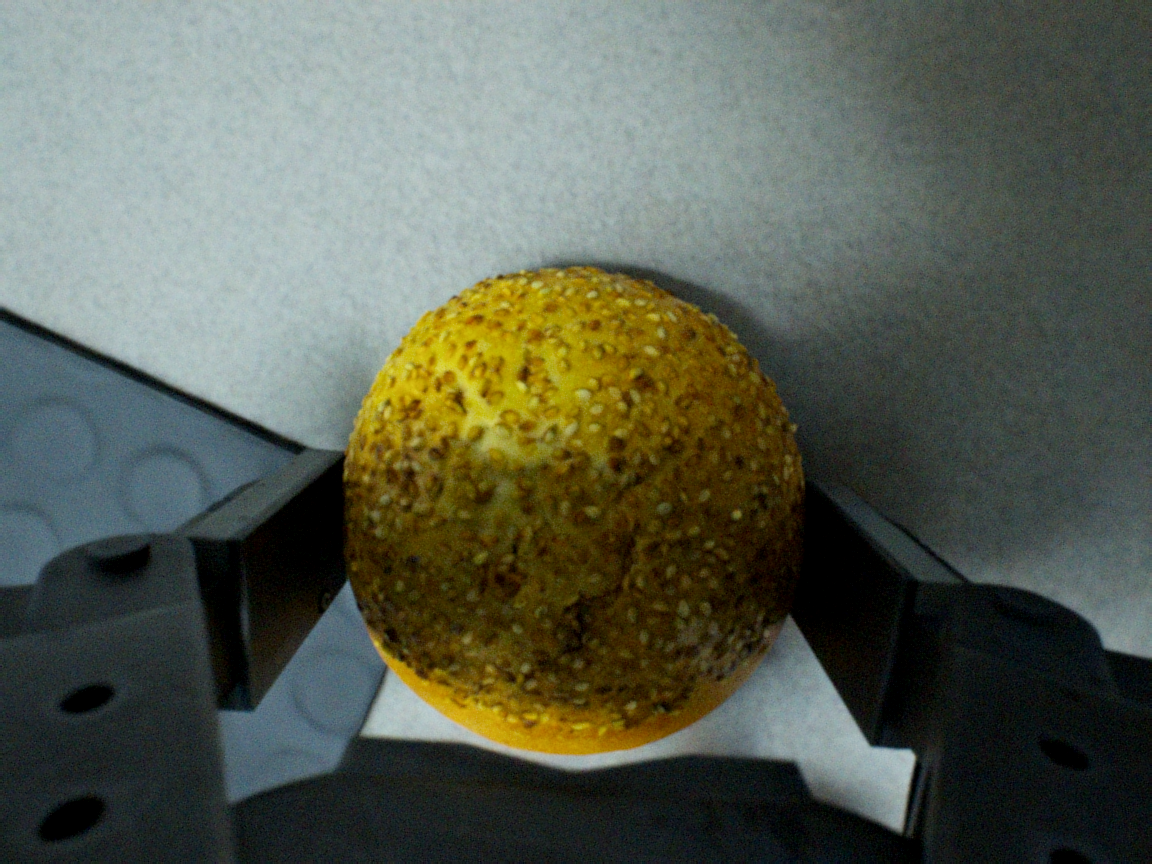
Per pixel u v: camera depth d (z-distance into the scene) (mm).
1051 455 109
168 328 116
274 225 113
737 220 108
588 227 110
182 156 113
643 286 93
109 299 116
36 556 119
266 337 115
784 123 106
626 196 109
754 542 82
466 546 77
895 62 104
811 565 96
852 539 83
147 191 114
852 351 110
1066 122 104
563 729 85
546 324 82
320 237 113
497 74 108
